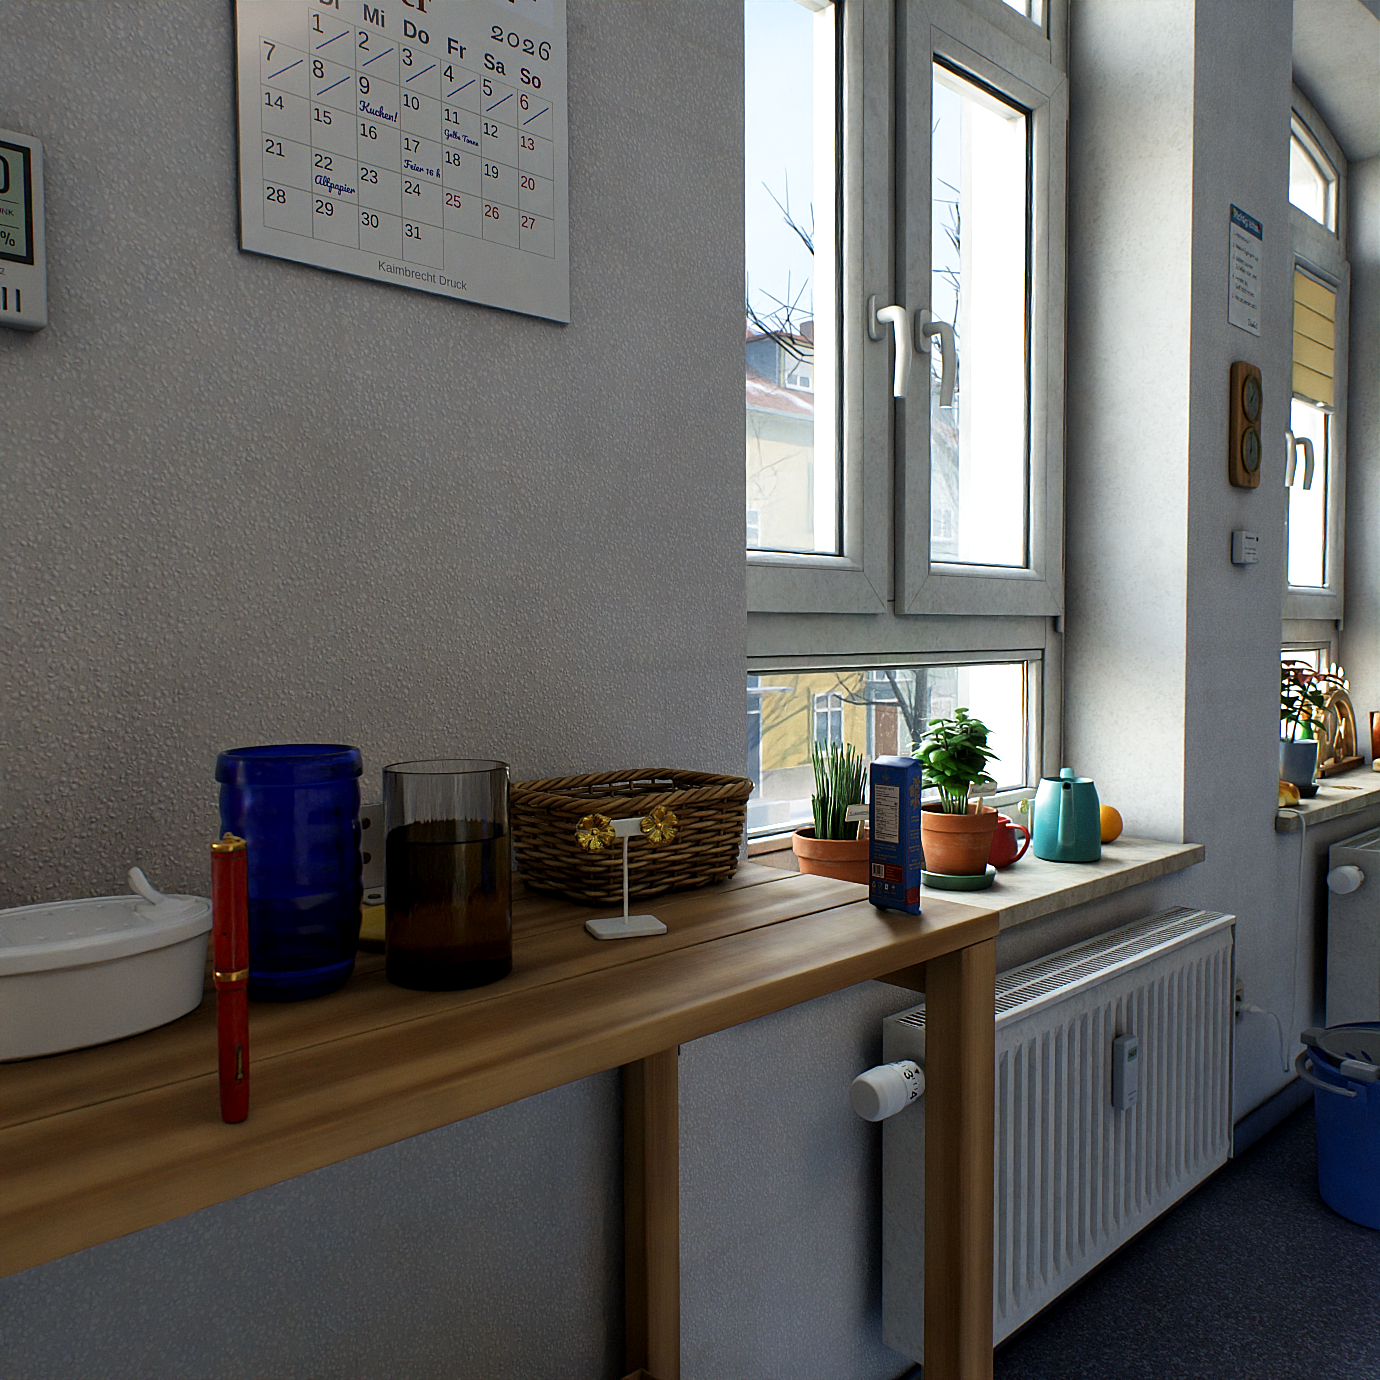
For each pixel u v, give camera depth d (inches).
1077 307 82.81
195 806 32.68
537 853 35.35
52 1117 19.41
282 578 34.24
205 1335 33.32
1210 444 79.81
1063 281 81.37
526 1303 41.27
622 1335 44.50
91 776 30.76
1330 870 95.50
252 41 32.87
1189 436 77.43
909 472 69.42
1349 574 125.59
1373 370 123.19
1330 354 120.65
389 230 36.00
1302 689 99.12
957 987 32.28
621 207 42.80
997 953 62.55
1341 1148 76.69
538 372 40.42
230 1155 17.99
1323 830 98.16
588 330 41.90
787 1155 50.95
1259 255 84.63
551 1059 22.26
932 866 65.76
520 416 39.95
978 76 74.50
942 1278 33.01
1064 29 82.12
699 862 36.25
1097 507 82.26
